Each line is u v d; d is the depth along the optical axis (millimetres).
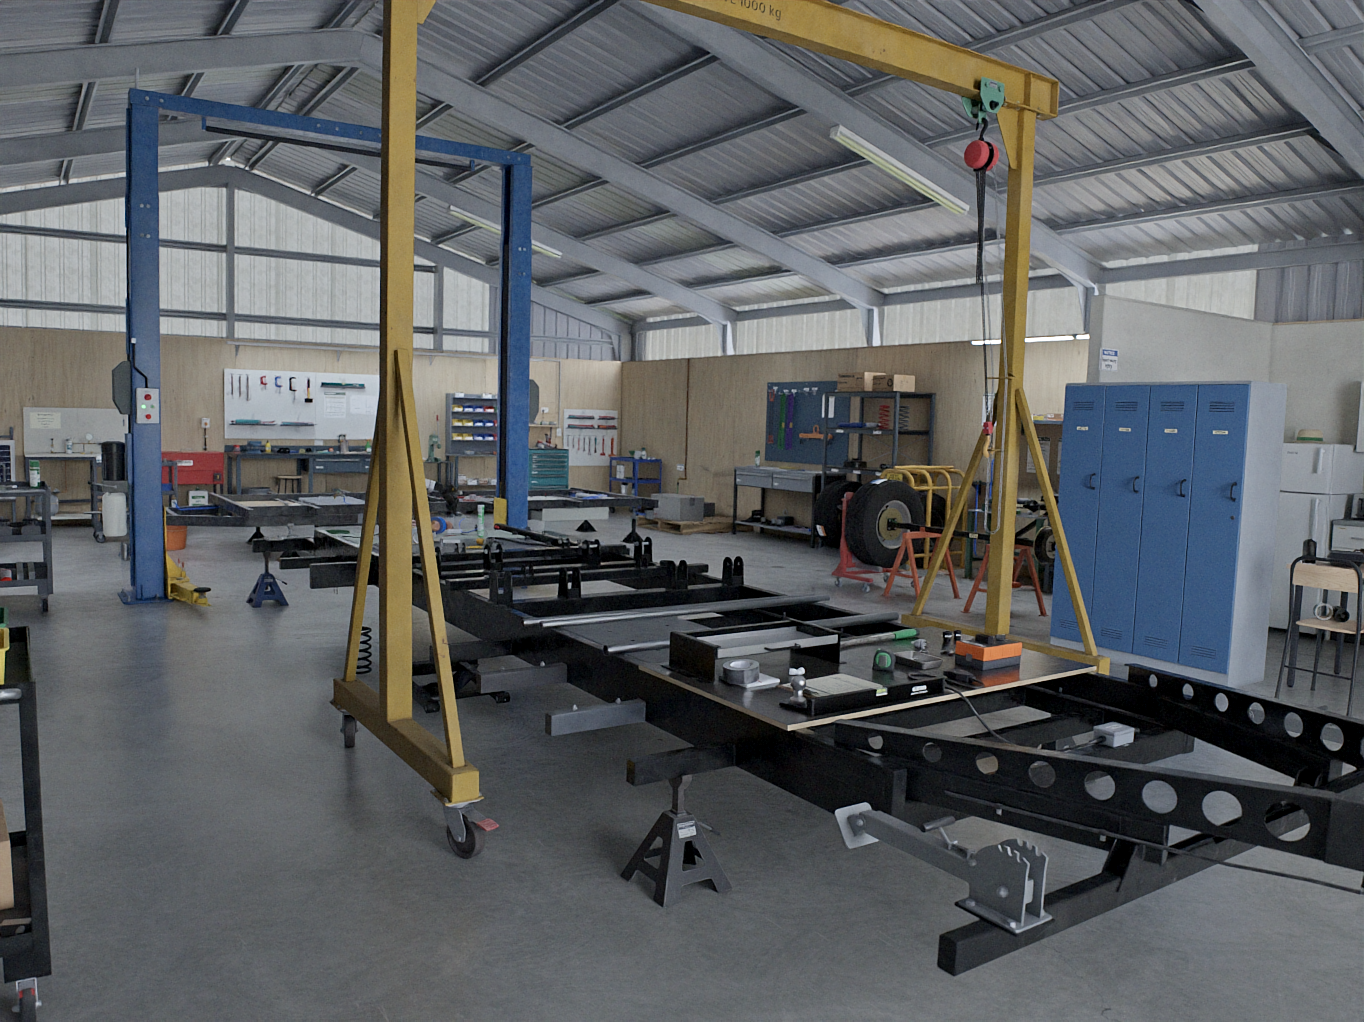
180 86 9450
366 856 3390
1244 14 5549
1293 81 5902
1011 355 5664
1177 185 7934
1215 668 5956
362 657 5776
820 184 9698
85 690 5248
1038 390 10159
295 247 14083
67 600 7680
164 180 13013
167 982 2578
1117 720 3785
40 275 12425
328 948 2788
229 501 10330
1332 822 2166
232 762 4253
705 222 10737
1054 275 10258
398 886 3180
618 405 16884
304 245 14147
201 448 13432
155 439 7709
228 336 13471
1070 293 10118
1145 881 2446
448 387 15247
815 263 11609
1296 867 3450
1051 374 10026
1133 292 9546
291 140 8152
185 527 10694
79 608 7389
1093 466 6605
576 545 7293
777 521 12980
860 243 10982
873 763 2797
